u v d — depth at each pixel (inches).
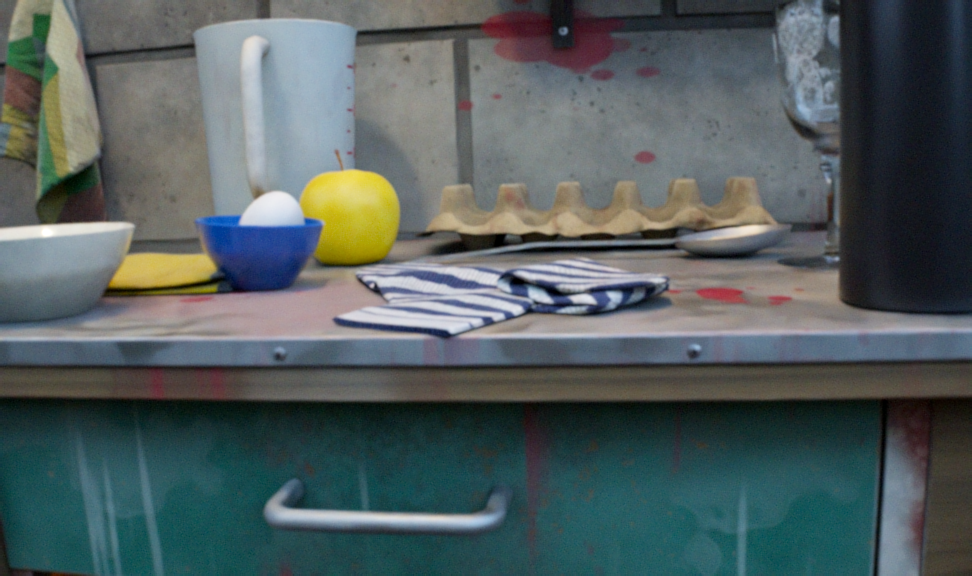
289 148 27.35
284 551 16.65
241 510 16.65
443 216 27.43
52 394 15.70
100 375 15.51
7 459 17.20
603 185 33.31
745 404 15.12
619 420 15.45
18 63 32.01
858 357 13.68
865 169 15.05
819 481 15.15
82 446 16.91
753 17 31.94
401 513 14.60
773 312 15.47
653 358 14.11
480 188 33.93
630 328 14.48
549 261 24.91
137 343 15.23
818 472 15.13
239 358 15.02
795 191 32.43
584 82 32.87
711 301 16.93
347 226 24.56
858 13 14.81
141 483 16.85
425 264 23.87
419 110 33.79
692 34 32.11
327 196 24.58
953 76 13.95
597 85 32.82
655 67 32.46
